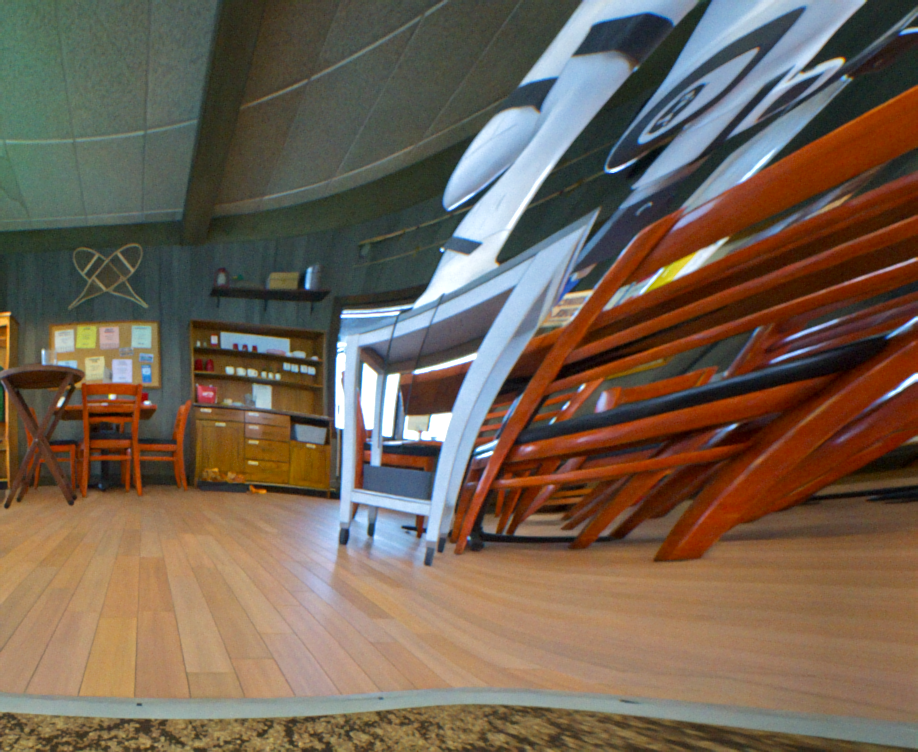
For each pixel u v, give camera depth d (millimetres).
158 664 550
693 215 1036
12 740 395
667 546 1131
